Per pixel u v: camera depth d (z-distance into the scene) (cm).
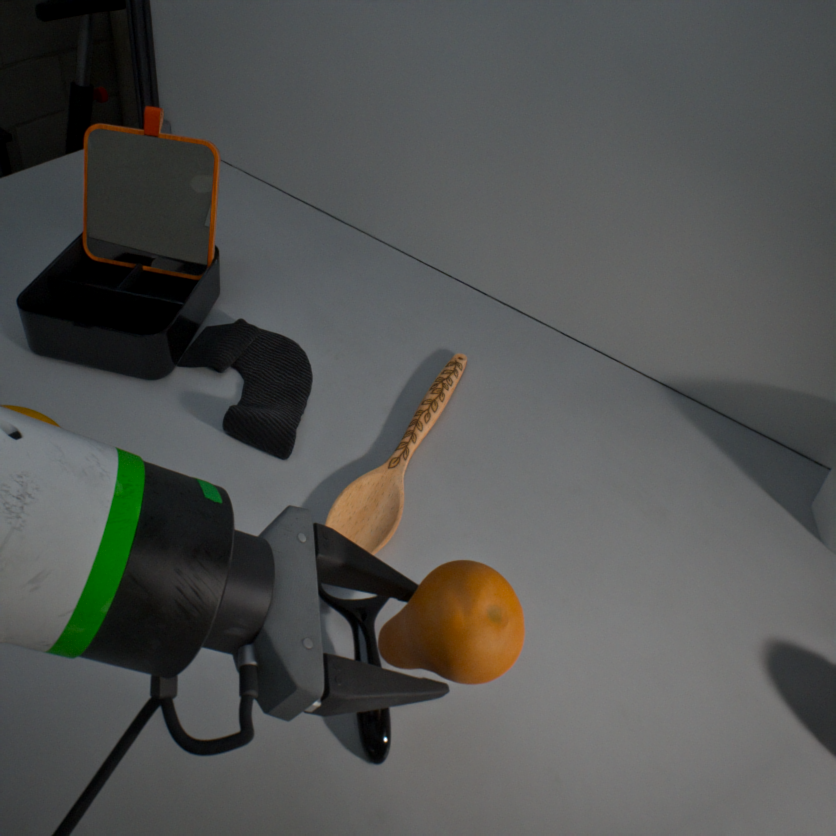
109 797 43.8
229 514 35.8
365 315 86.5
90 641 30.8
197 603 32.4
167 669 32.8
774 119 60.5
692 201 68.6
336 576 42.8
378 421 72.3
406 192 93.9
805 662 52.8
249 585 35.6
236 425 68.6
